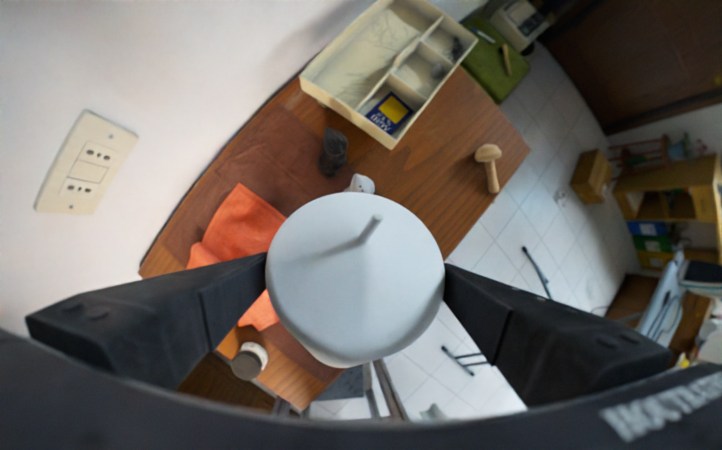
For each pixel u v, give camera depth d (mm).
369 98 302
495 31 750
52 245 169
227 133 352
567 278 1480
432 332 1380
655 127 974
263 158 369
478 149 385
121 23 99
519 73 788
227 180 367
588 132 1365
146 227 330
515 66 782
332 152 286
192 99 234
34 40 54
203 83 228
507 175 427
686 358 840
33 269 154
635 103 990
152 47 139
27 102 75
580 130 1352
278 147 371
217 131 326
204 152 337
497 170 423
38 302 177
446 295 88
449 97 393
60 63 81
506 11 702
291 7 224
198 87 226
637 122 1070
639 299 1342
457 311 77
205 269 62
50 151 116
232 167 365
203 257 357
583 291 1524
